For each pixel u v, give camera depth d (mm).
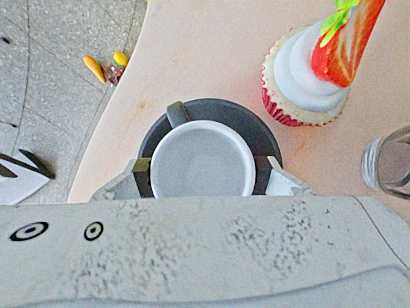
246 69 124
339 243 53
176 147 104
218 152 126
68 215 51
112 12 836
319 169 148
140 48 116
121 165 142
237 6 111
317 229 56
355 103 131
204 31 115
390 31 120
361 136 139
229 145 108
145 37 115
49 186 1077
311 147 143
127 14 836
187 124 85
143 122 134
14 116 959
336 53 62
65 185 1080
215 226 54
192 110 119
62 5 837
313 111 94
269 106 123
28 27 861
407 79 128
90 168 141
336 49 61
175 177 121
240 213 58
